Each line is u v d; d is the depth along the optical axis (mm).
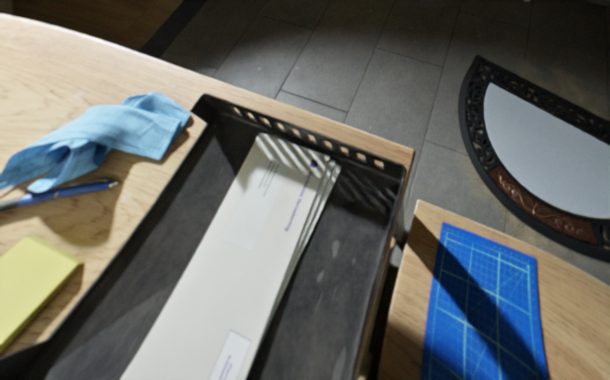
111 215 466
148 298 413
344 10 1651
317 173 467
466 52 1472
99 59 612
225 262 416
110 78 588
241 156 493
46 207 483
